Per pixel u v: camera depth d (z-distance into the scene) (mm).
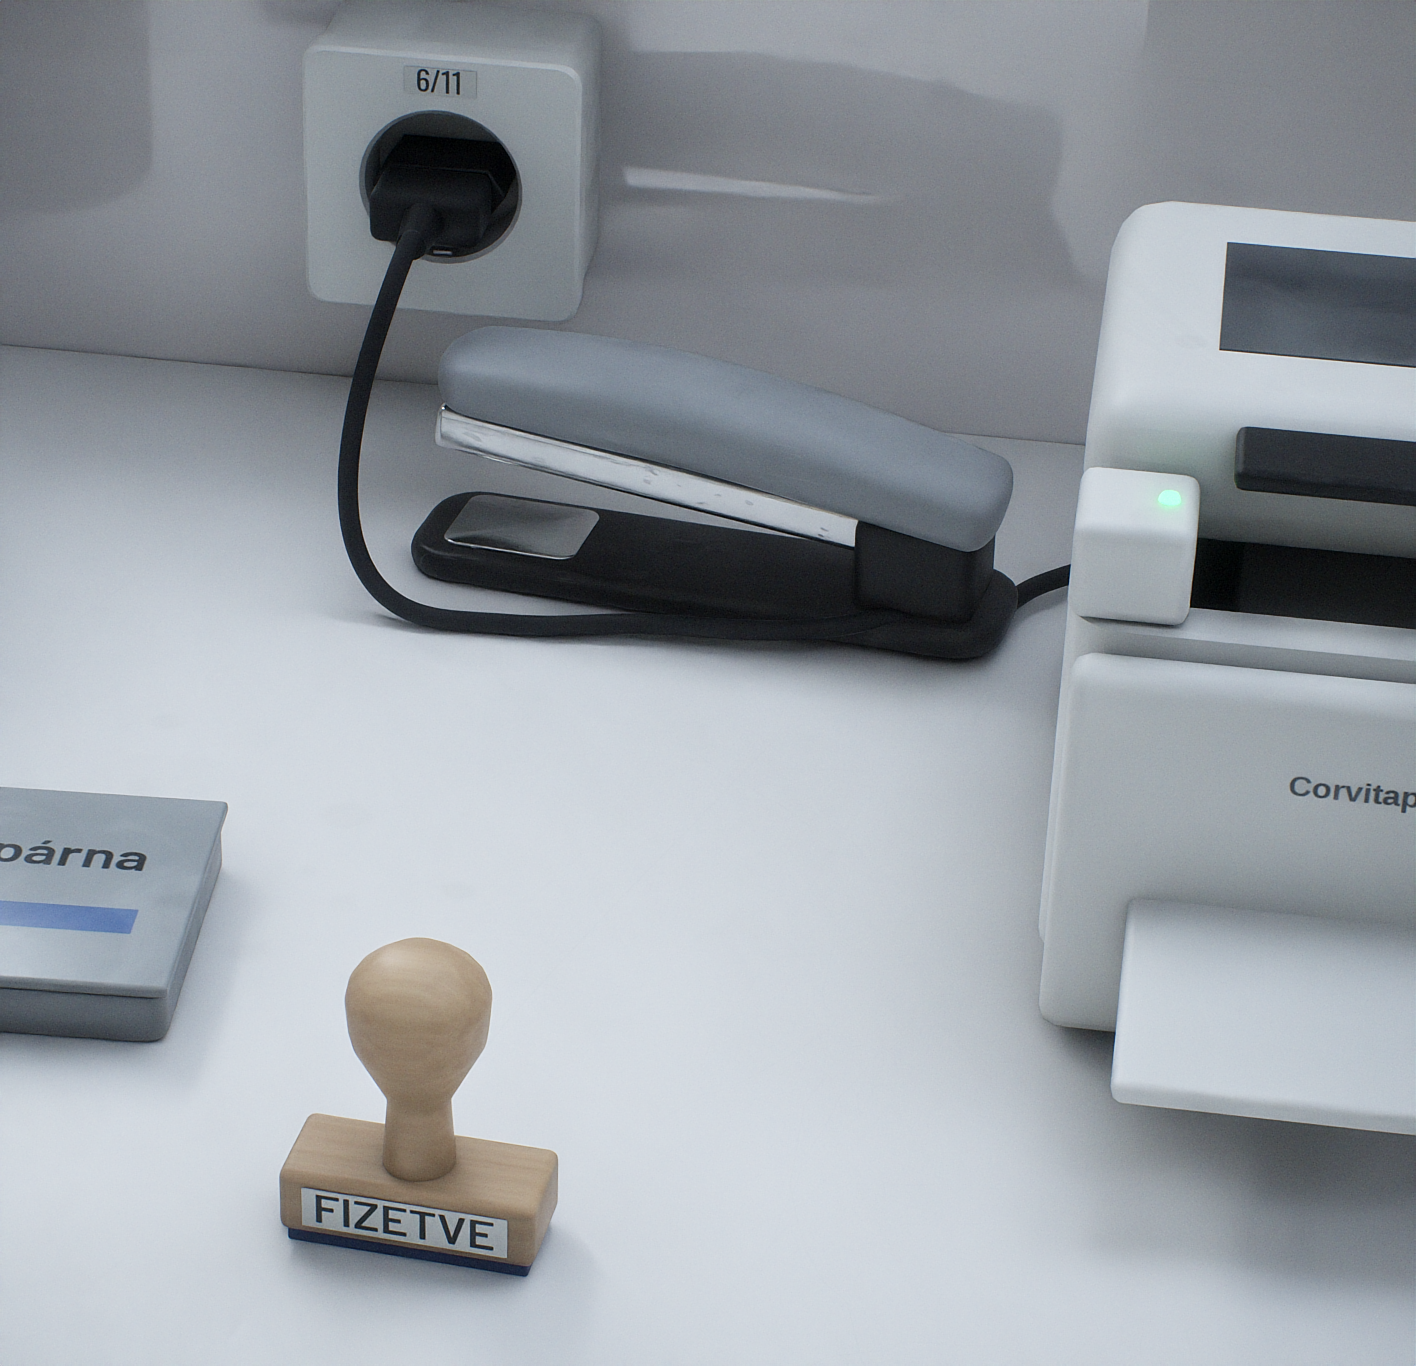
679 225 1045
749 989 838
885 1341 741
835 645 963
